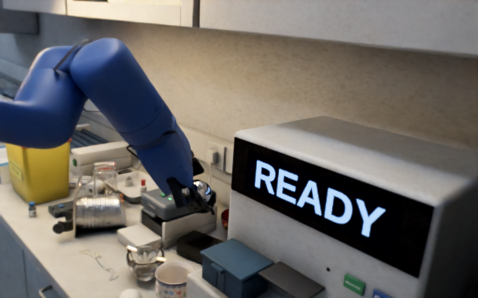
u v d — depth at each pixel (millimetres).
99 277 1017
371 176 613
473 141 860
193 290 809
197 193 658
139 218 1318
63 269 1038
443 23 558
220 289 771
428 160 703
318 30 701
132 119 524
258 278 751
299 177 699
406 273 589
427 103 915
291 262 747
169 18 995
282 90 1207
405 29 596
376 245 613
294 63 1161
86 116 2189
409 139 829
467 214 631
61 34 2265
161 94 1660
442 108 894
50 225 1241
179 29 1510
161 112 550
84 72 472
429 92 908
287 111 1206
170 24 996
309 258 715
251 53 1272
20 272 1305
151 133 549
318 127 874
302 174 694
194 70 1485
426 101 916
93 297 945
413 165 672
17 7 1737
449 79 875
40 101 469
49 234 1192
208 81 1439
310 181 684
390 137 834
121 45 490
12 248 1331
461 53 549
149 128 543
